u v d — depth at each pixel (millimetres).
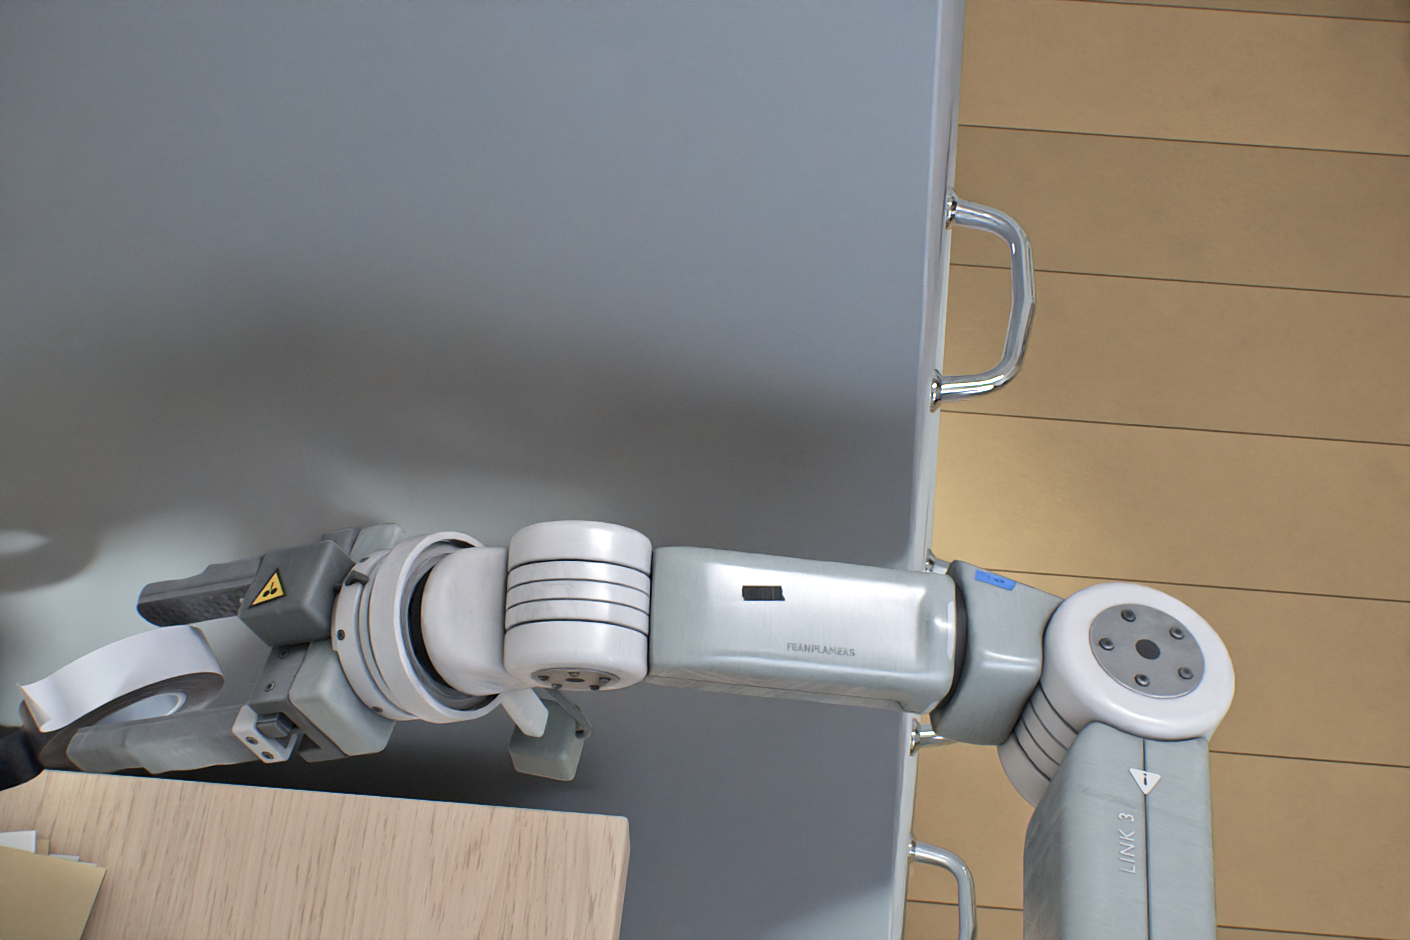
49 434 1625
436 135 1437
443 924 1739
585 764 1806
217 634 1744
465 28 1385
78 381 1591
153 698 1576
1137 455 2826
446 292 1516
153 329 1556
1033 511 2800
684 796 1822
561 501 1628
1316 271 2918
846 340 1515
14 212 1501
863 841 1840
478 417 1583
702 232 1468
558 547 1377
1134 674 1403
